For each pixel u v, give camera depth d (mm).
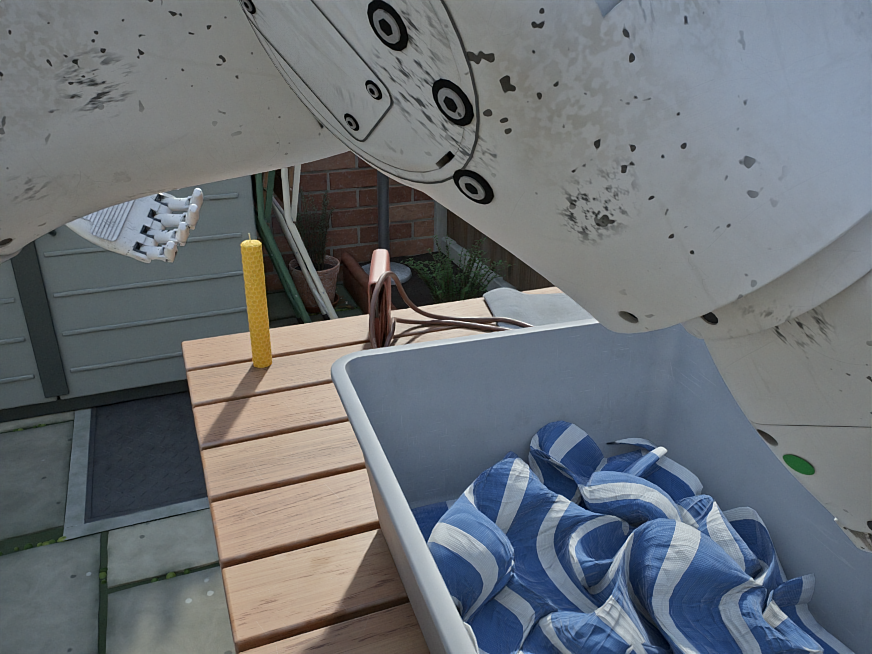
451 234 2923
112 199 178
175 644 1304
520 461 512
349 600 477
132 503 1654
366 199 2776
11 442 1865
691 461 571
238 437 646
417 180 138
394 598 481
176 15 148
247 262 713
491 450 568
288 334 836
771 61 111
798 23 115
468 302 928
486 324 869
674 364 590
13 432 1907
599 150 110
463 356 538
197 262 1944
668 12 104
